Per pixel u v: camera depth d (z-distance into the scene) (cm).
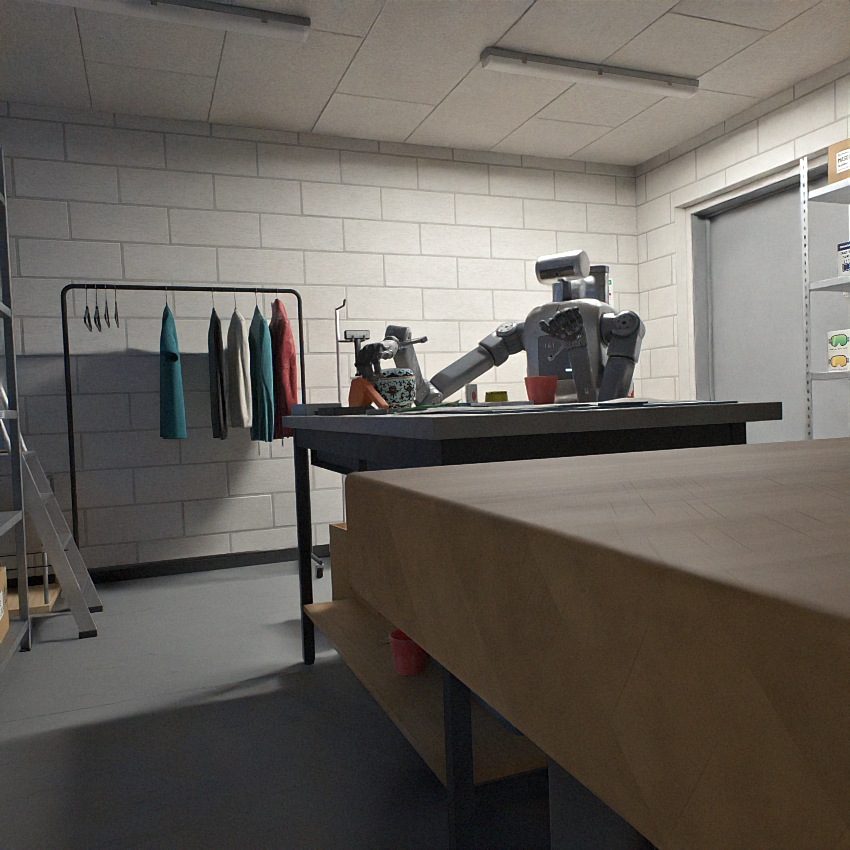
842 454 24.1
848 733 6.9
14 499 290.9
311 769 186.0
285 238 438.3
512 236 494.5
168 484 415.8
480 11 312.7
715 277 494.5
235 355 389.6
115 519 406.0
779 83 398.2
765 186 434.7
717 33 340.2
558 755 12.0
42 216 390.8
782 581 8.3
